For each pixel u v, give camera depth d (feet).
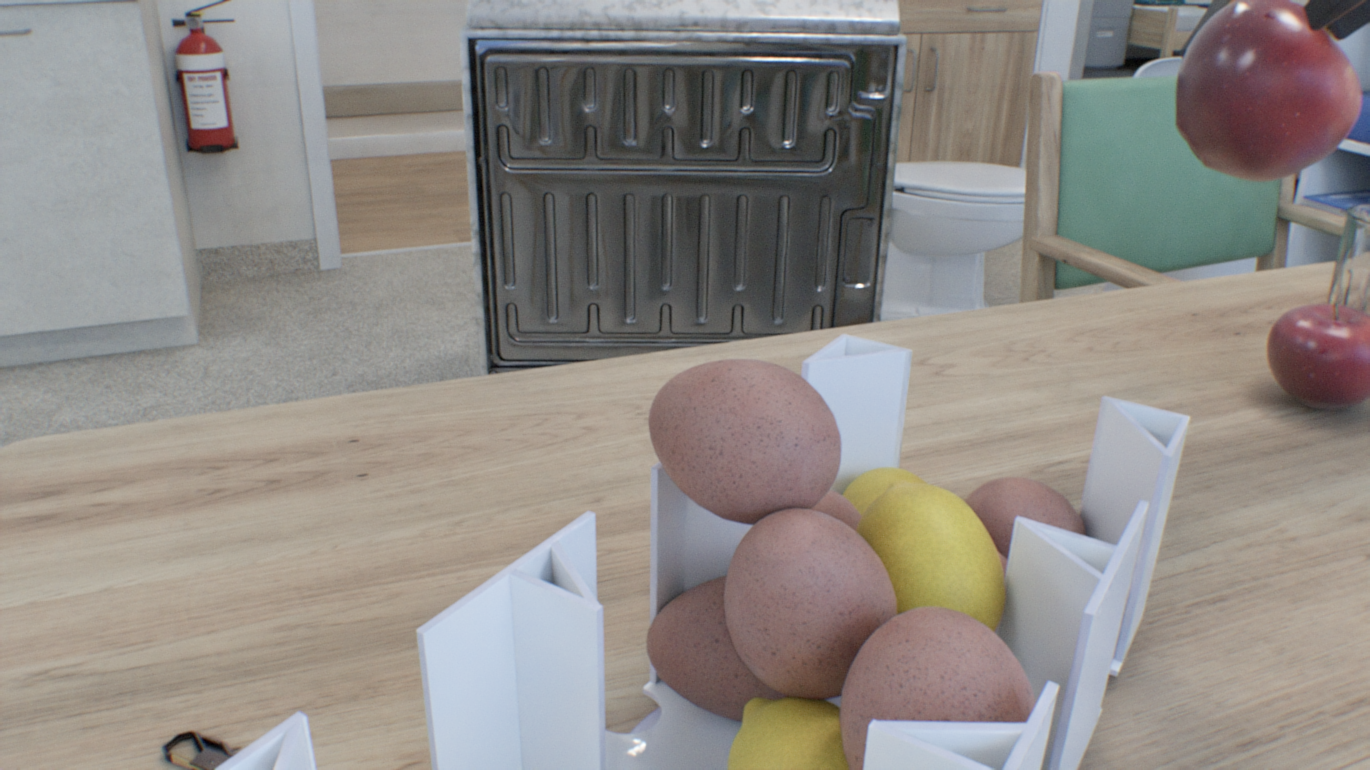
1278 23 1.428
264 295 10.277
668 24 5.775
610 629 1.653
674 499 1.392
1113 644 1.342
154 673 1.530
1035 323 2.913
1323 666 1.592
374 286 10.568
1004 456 2.200
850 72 5.944
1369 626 1.684
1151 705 1.511
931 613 1.054
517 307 6.444
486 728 1.155
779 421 1.185
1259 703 1.516
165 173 8.342
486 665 1.128
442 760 1.101
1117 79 4.815
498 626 1.129
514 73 5.878
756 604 1.131
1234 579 1.803
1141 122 4.854
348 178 14.613
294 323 9.616
